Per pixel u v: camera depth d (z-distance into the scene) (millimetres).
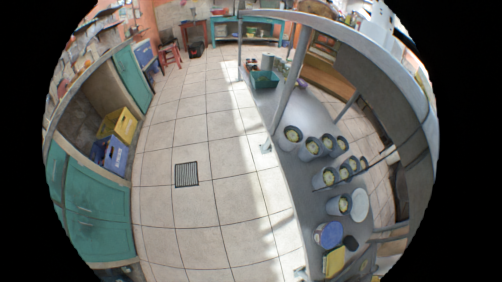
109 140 615
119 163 675
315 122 853
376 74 168
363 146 1001
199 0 1499
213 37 2104
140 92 979
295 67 375
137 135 958
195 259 498
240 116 1145
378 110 201
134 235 496
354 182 580
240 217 688
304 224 478
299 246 555
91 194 261
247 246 579
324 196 553
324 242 332
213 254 536
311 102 989
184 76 1592
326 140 648
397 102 119
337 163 664
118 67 552
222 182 814
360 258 224
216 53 2141
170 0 1210
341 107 1351
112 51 403
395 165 810
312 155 575
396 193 510
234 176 841
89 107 540
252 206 730
